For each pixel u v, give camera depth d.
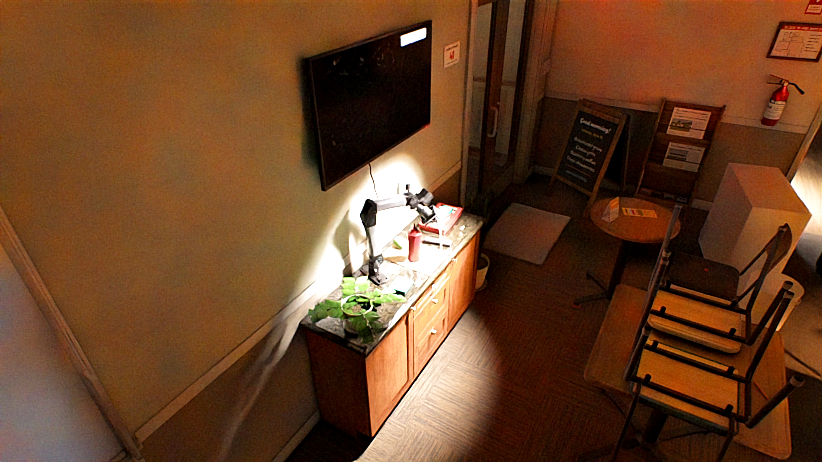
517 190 5.117
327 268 2.409
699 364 2.025
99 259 1.377
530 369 3.060
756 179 3.595
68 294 1.328
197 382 1.839
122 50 1.272
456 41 2.937
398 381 2.677
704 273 3.101
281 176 1.934
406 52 2.326
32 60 1.107
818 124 3.915
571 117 4.953
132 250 1.458
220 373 1.936
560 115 5.003
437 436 2.668
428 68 2.558
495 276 3.874
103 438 1.511
